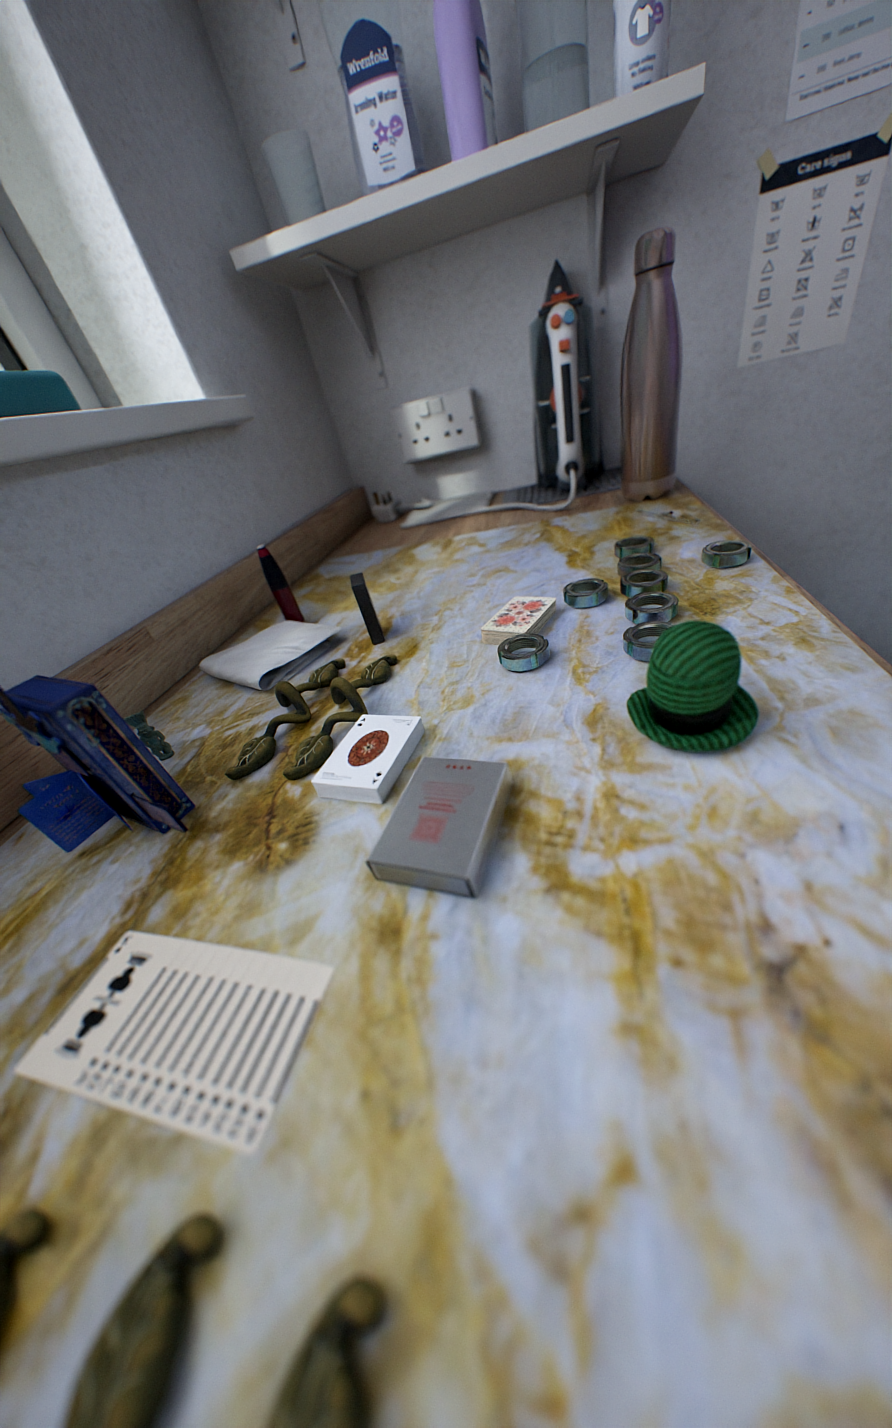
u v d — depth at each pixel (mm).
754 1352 92
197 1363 106
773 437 754
